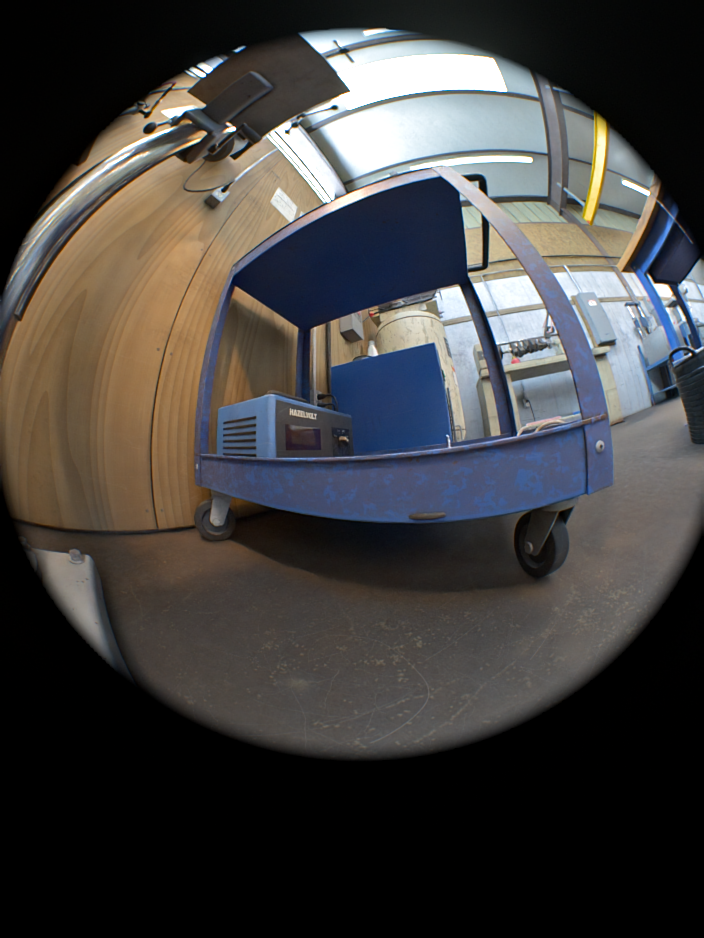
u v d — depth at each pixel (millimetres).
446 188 291
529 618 75
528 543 161
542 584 114
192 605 109
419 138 1668
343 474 220
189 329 446
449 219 377
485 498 155
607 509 167
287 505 243
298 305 703
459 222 381
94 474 163
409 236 444
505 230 185
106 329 219
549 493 127
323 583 227
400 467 196
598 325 1434
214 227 491
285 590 199
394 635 114
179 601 104
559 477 126
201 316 483
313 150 1610
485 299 2365
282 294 633
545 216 2119
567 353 139
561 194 1447
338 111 1163
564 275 1819
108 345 228
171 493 330
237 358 604
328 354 1104
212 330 455
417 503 180
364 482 208
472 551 265
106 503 169
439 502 172
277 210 842
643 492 112
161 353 366
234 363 591
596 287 1522
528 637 51
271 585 206
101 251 147
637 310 1052
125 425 262
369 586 217
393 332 1530
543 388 1864
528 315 2064
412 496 184
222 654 55
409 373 801
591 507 212
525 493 138
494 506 149
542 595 97
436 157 2015
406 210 365
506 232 185
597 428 112
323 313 767
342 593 202
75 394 148
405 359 820
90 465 160
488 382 1733
